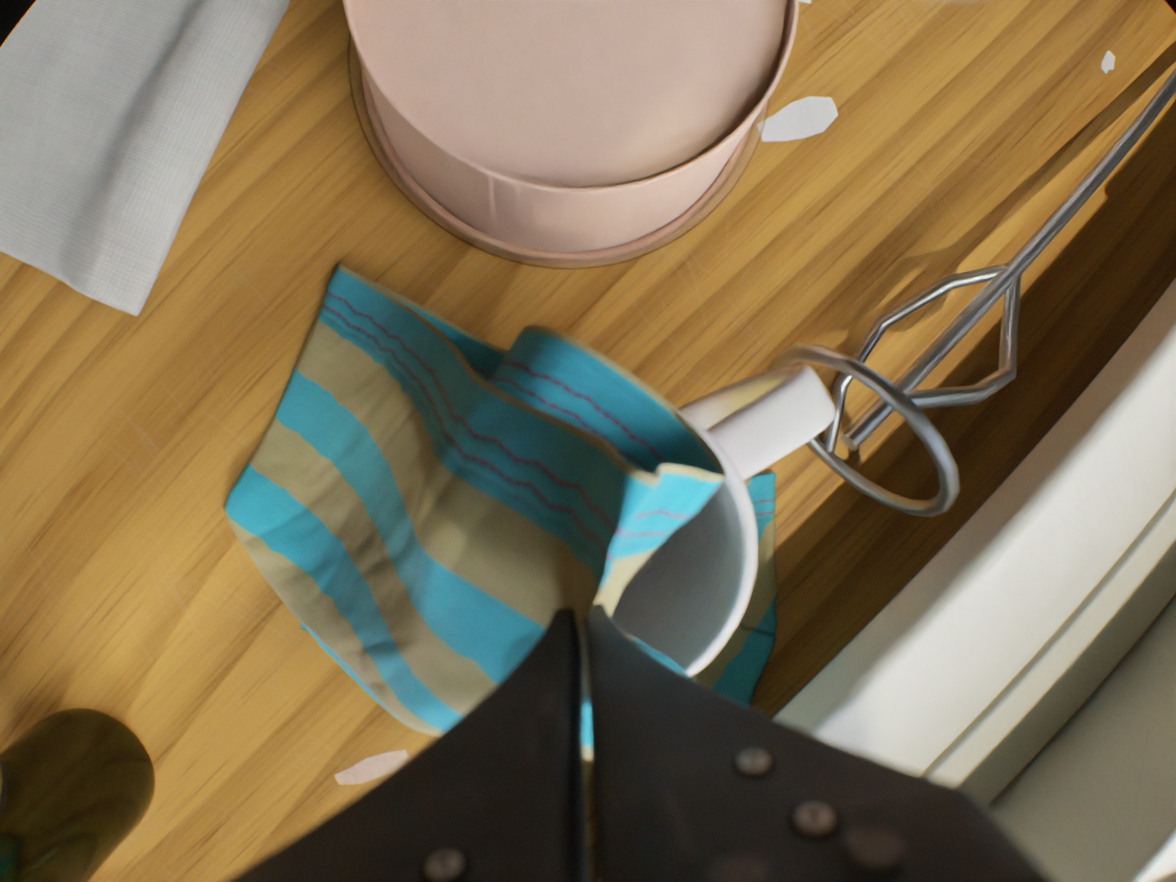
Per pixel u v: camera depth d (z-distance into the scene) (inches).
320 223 8.94
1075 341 10.57
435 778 2.56
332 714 9.78
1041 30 9.87
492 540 5.25
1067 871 6.83
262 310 8.99
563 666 3.60
